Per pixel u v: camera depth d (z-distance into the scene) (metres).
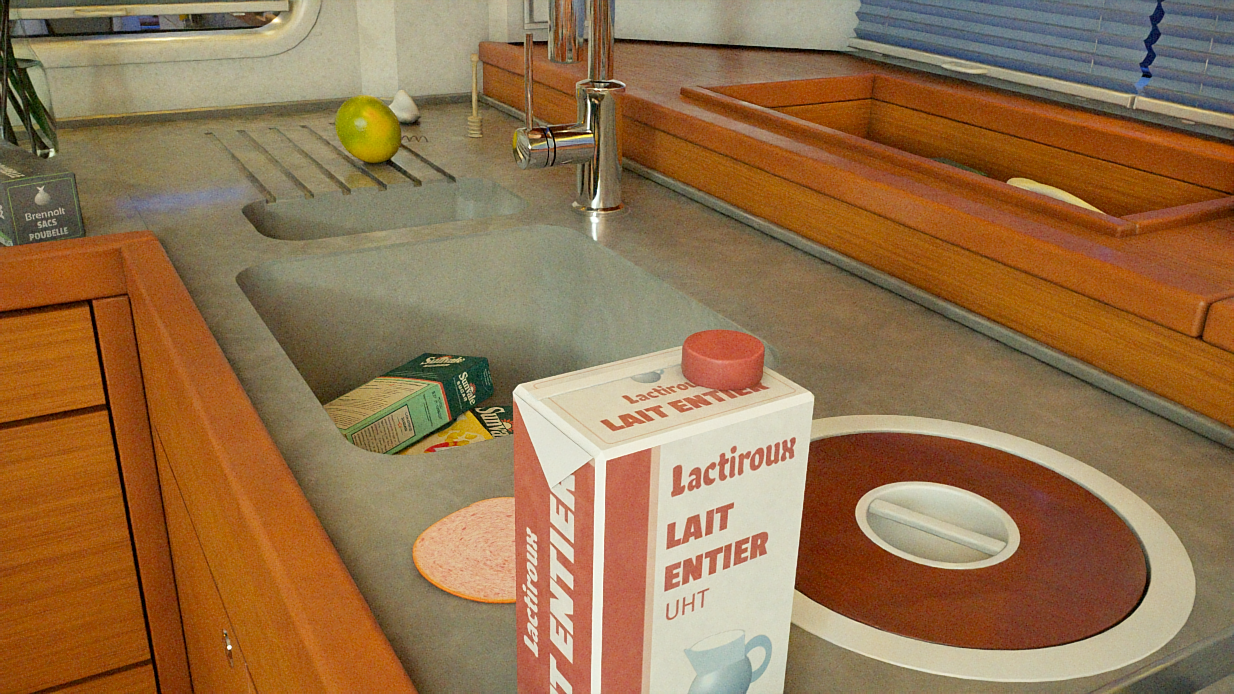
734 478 0.397
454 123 1.580
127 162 1.330
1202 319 0.738
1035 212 0.934
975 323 0.905
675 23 1.754
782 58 1.672
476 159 1.391
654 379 0.413
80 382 1.036
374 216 1.275
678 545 0.393
